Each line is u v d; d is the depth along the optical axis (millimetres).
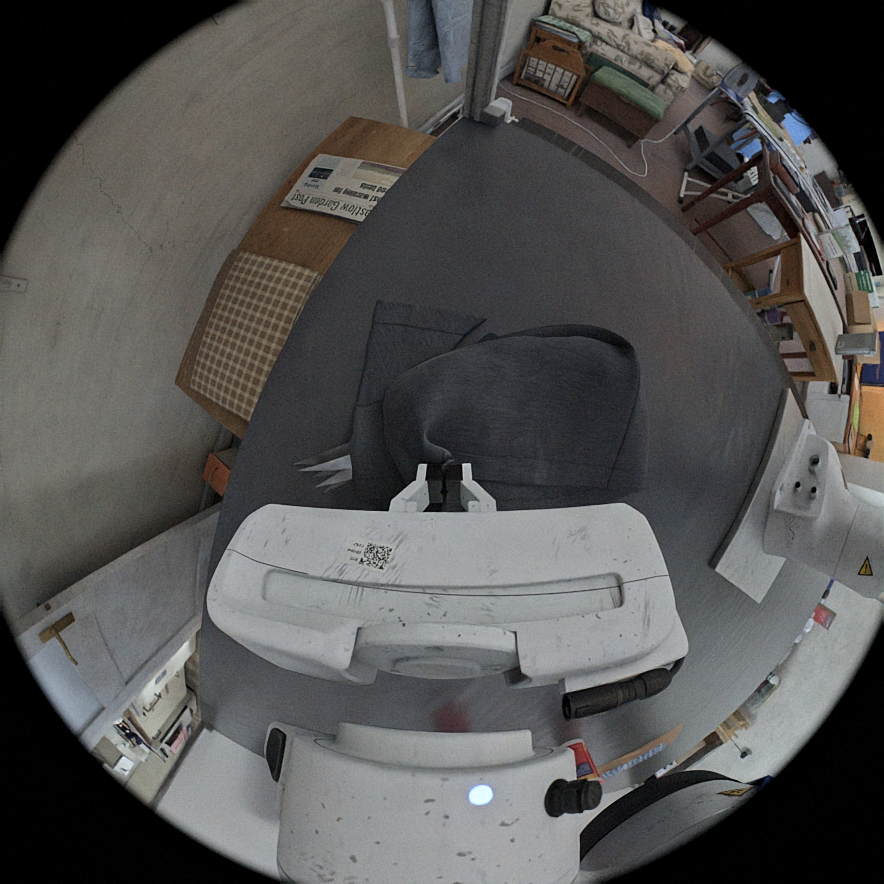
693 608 262
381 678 264
